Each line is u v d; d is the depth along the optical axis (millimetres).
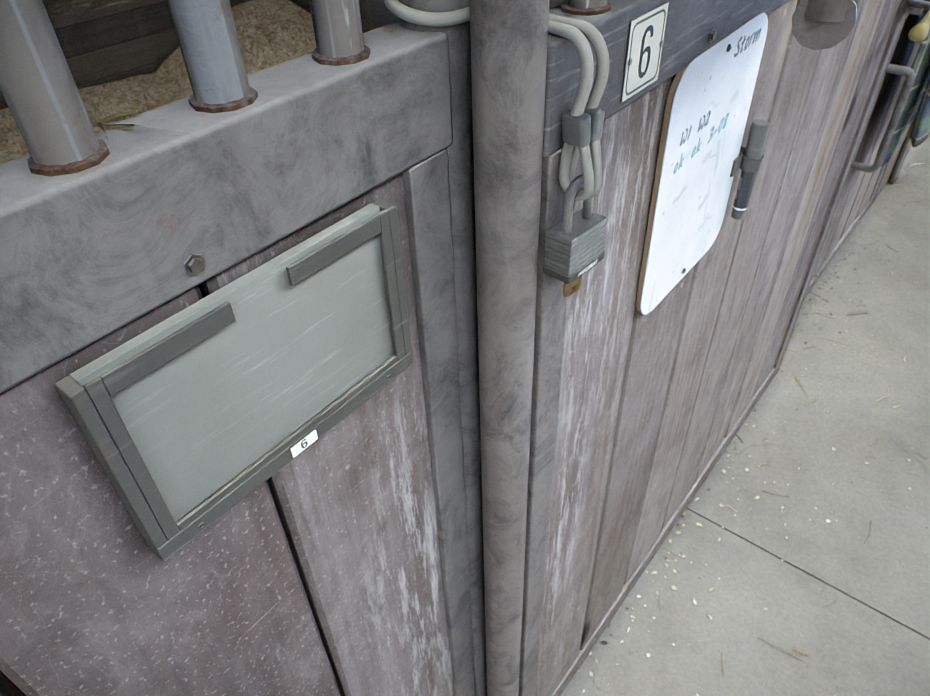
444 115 462
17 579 350
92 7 3467
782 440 1784
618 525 1120
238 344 396
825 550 1537
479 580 870
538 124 444
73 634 393
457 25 438
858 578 1483
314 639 611
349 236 422
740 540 1563
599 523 1012
